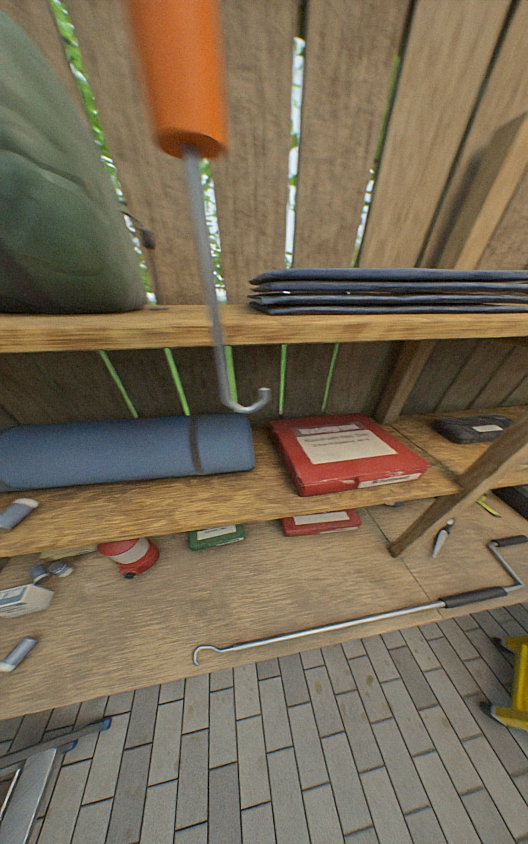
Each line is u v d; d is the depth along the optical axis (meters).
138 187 0.337
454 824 0.726
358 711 0.922
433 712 0.920
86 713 0.917
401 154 0.357
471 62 0.309
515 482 0.488
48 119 0.154
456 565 0.709
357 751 0.842
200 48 0.064
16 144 0.148
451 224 0.429
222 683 0.989
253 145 0.327
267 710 0.924
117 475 0.416
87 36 0.256
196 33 0.062
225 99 0.297
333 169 0.357
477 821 0.730
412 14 0.282
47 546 0.362
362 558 0.728
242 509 0.422
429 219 0.420
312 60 0.289
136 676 0.504
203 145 0.080
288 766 0.815
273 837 0.709
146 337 0.174
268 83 0.294
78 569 0.699
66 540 0.369
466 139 0.359
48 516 0.408
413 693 0.964
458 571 0.694
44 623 0.584
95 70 0.270
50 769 0.702
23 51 0.150
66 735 0.772
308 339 0.196
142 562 0.658
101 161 0.211
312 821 0.730
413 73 0.308
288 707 0.935
